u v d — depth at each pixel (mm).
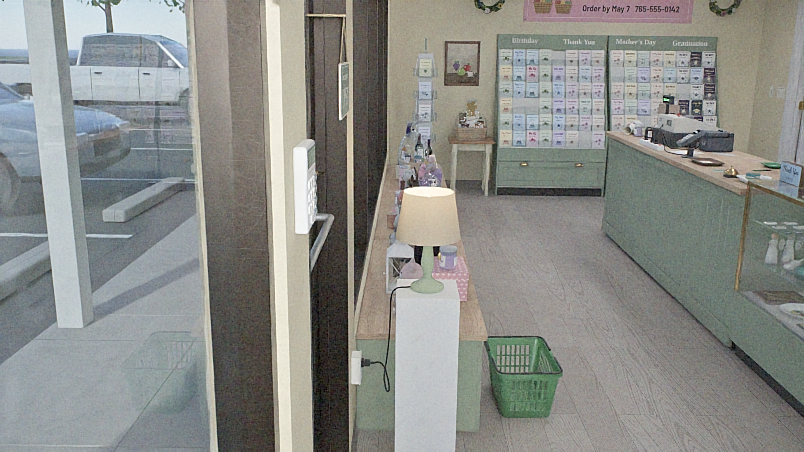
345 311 2599
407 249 3504
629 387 3586
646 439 3108
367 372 3088
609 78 8167
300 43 1382
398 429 2853
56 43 3876
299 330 1417
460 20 8208
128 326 4282
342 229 2527
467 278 3416
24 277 4956
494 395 3486
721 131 5171
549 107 8151
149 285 5017
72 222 4095
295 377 1372
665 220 5019
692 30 8226
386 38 7841
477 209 7531
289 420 1324
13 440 3037
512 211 7458
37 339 4077
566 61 8194
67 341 4055
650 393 3526
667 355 3970
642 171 5522
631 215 5778
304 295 1481
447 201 2682
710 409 3376
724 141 5145
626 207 5912
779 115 7821
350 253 2695
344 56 2387
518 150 8118
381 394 3113
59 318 4232
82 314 4231
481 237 6411
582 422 3243
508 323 4405
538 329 4316
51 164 4015
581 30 8229
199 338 4120
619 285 5146
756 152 8325
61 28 3930
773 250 3700
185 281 5112
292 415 1341
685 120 5370
